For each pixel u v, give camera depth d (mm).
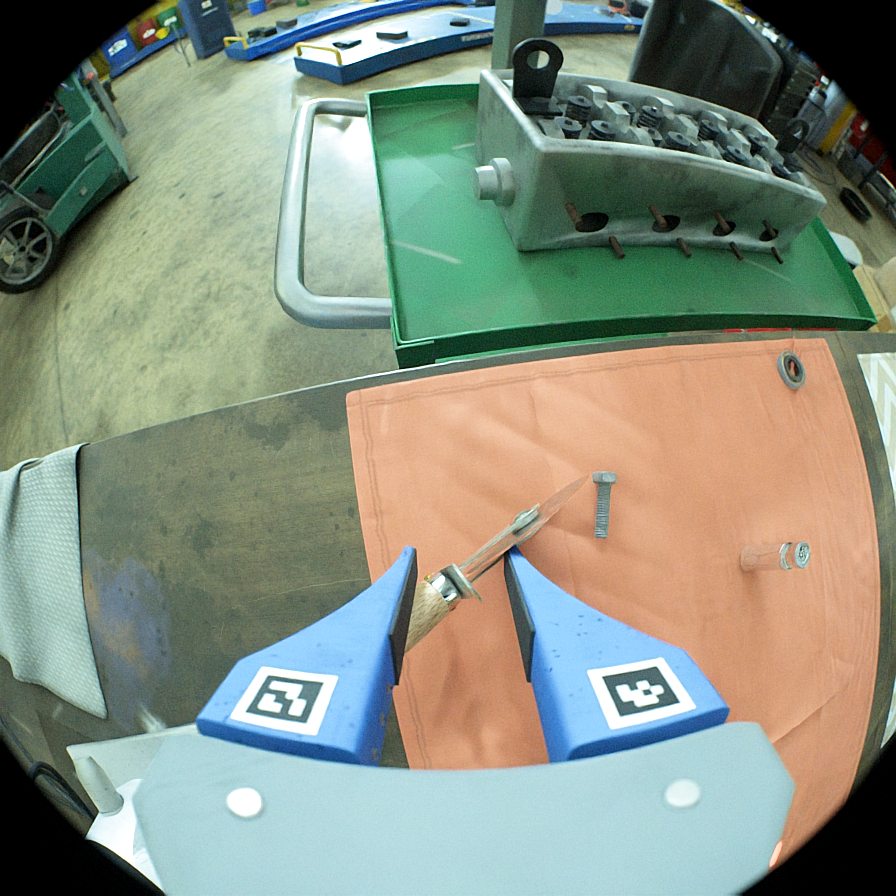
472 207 370
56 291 1347
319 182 1415
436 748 182
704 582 204
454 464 222
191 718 181
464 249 354
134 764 155
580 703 65
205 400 1169
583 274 349
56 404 1176
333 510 216
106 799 106
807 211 277
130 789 132
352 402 230
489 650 197
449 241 357
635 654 77
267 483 219
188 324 1245
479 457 223
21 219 940
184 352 1216
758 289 356
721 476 220
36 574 196
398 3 2101
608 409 230
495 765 179
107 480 218
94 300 1305
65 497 212
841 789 135
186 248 1346
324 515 215
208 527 212
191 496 217
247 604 202
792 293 359
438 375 235
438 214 367
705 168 244
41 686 170
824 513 212
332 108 379
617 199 289
